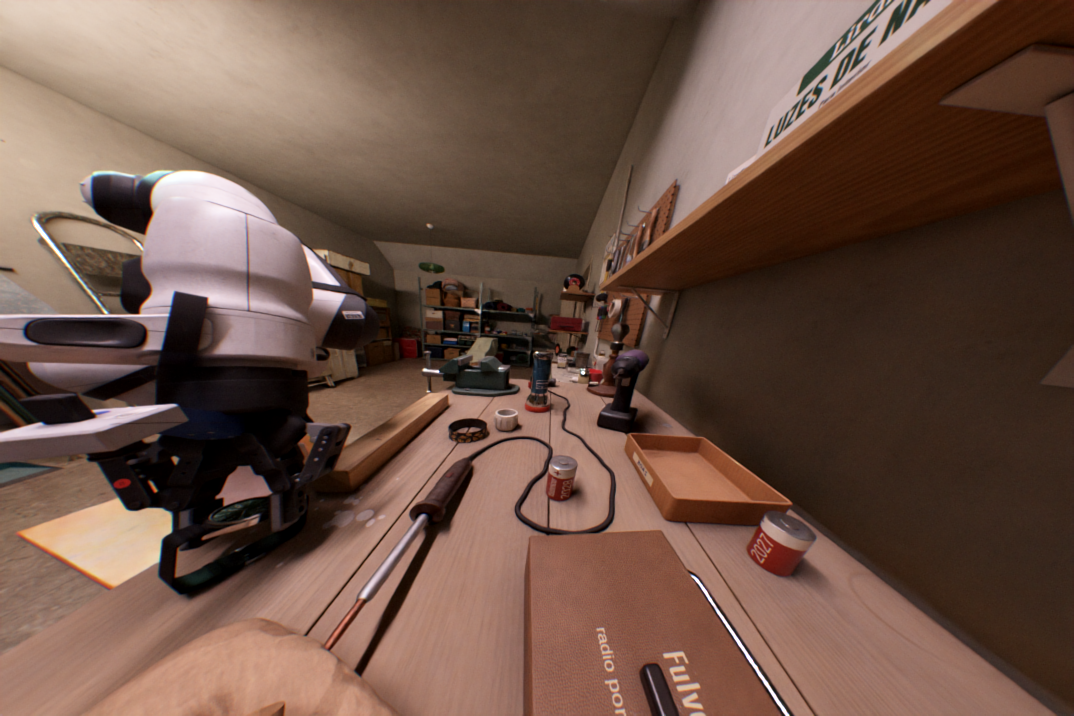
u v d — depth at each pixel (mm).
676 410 589
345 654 143
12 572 733
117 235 1800
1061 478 151
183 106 1566
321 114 1543
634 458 364
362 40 1101
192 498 173
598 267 2023
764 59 445
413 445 377
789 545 202
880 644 169
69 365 280
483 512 257
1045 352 160
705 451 399
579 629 133
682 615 144
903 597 202
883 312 242
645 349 825
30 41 1224
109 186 323
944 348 202
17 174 1450
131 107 1609
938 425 200
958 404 191
